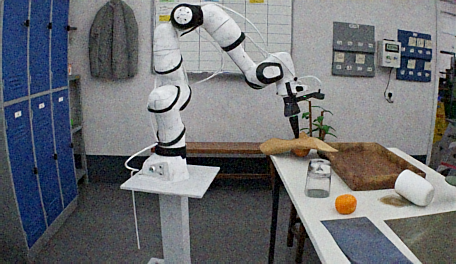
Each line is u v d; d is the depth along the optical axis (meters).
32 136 1.748
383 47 2.711
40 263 1.647
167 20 2.696
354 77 2.884
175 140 1.352
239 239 2.135
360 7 2.750
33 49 1.702
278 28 2.758
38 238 1.737
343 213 0.871
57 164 2.096
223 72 2.779
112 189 2.855
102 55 2.670
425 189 0.858
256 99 2.891
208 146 2.715
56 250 1.814
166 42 1.283
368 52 2.837
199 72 2.769
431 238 0.701
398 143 3.038
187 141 2.943
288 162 1.329
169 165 1.361
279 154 1.435
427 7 2.760
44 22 1.800
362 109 2.949
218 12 1.284
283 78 1.366
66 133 2.258
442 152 2.372
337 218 0.853
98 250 1.889
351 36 2.801
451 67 9.410
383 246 0.694
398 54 2.728
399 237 0.726
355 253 0.676
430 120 3.005
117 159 2.951
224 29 1.288
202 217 2.432
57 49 2.036
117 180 2.993
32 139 1.748
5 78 1.426
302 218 0.880
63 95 2.189
